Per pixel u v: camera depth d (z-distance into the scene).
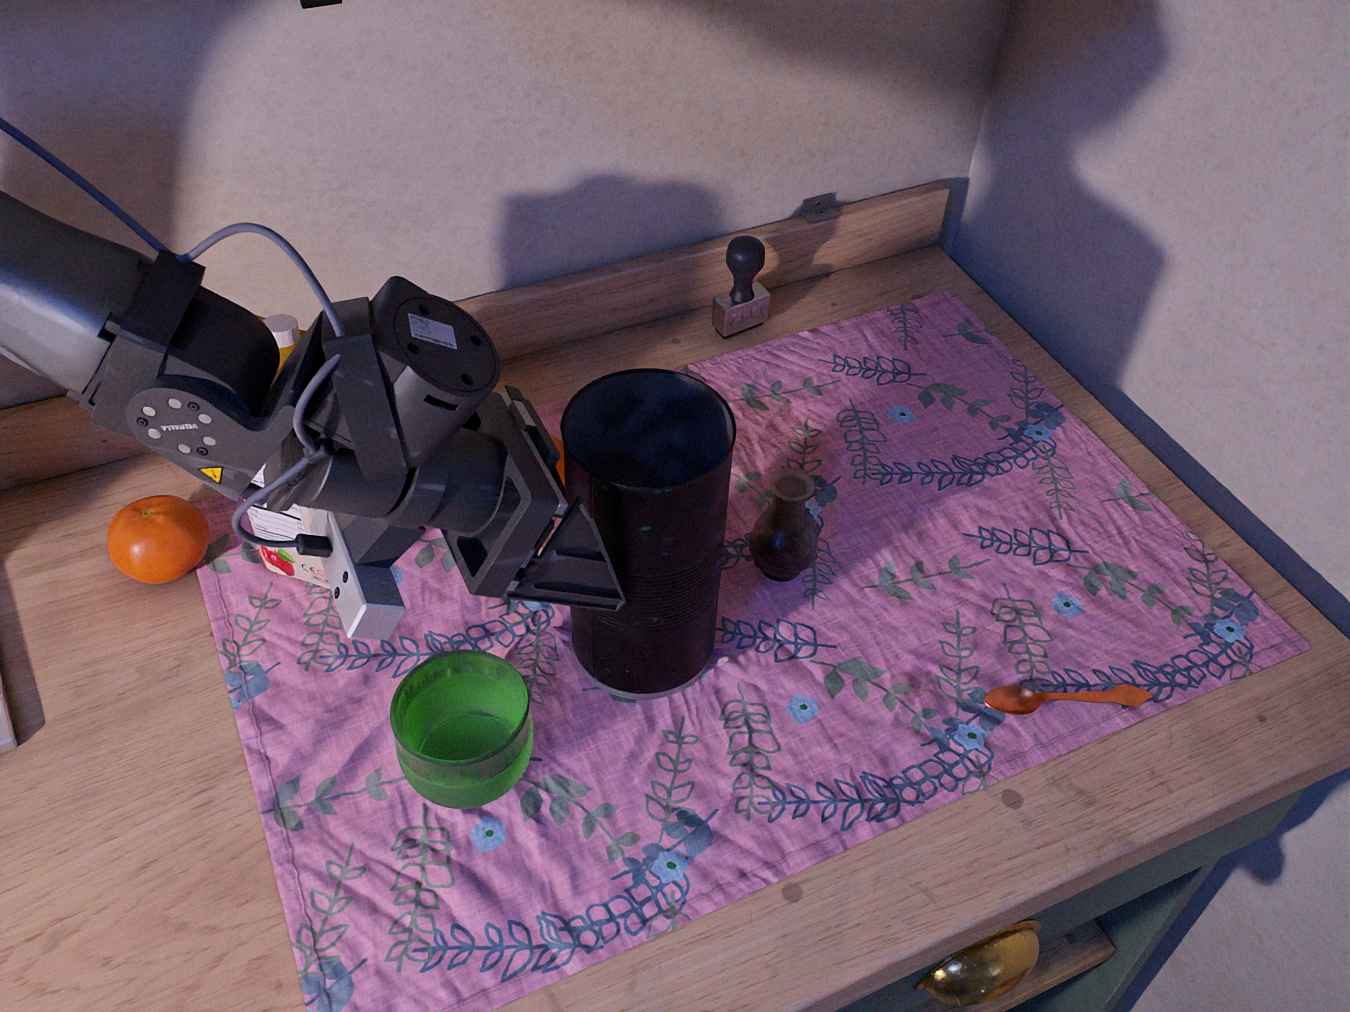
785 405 1.020
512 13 0.866
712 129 1.006
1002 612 0.877
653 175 1.011
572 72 0.917
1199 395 0.984
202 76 0.805
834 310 1.112
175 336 0.565
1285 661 0.858
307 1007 0.673
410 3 0.831
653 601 0.741
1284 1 0.821
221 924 0.704
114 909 0.709
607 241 1.036
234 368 0.568
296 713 0.799
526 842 0.742
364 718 0.797
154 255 0.872
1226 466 0.980
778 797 0.768
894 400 1.029
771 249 1.096
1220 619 0.880
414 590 0.872
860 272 1.153
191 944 0.696
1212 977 1.194
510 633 0.848
